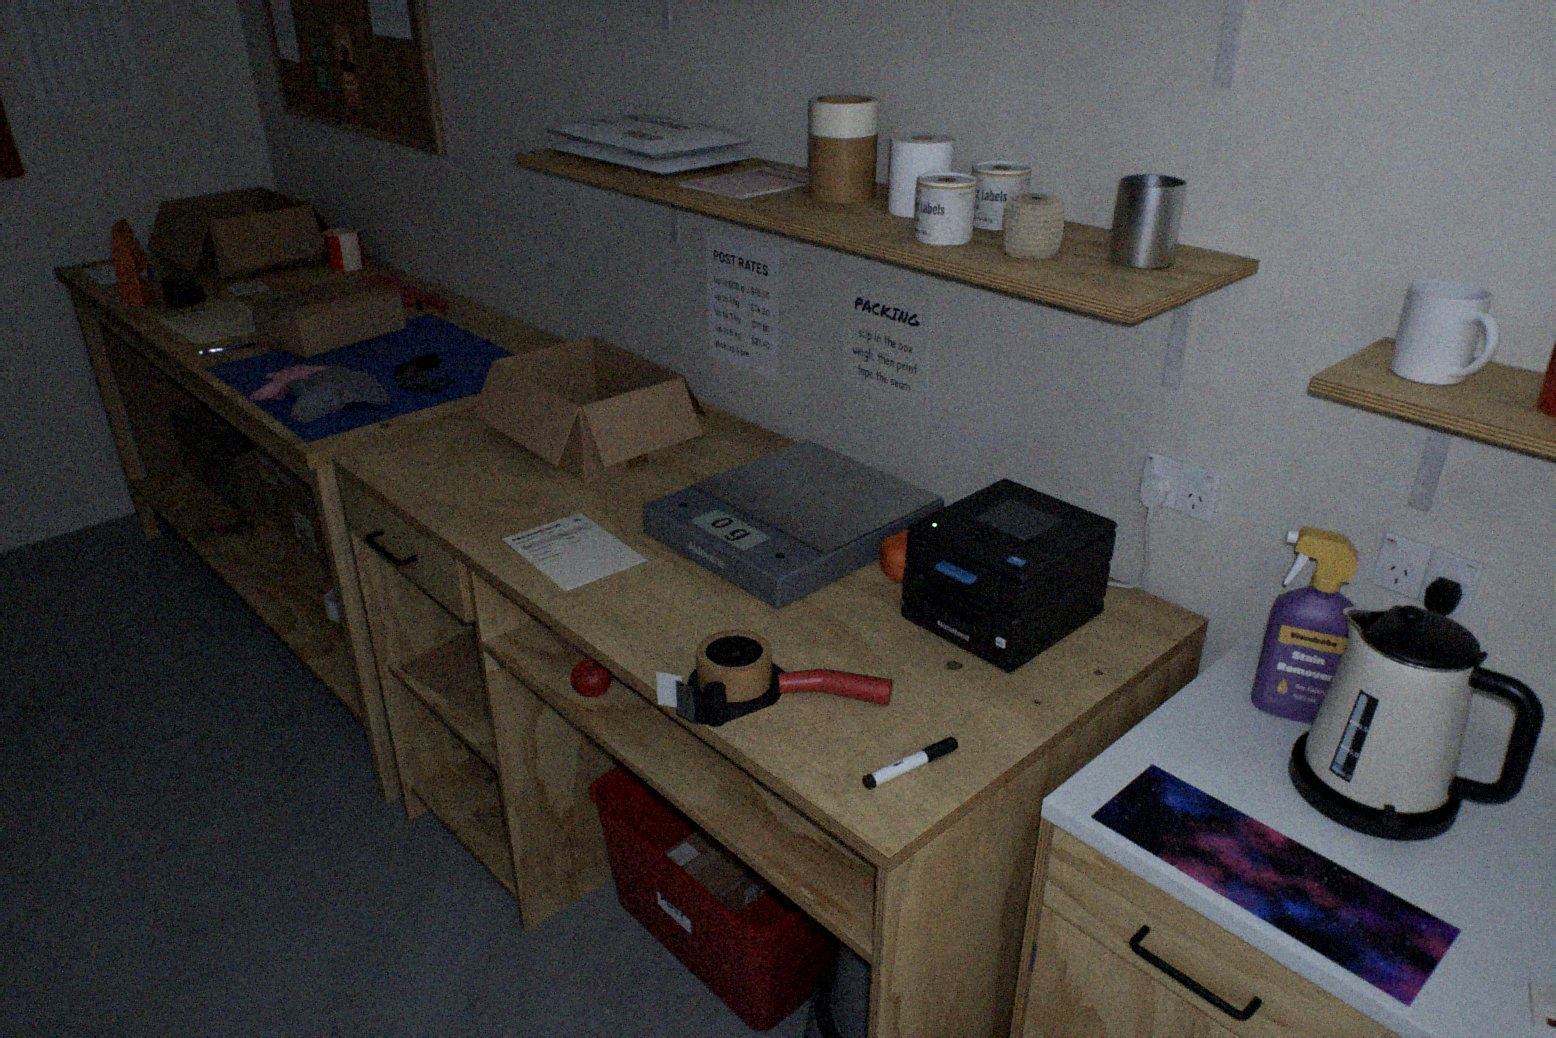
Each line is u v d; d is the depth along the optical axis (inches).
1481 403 46.38
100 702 116.48
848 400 82.72
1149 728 56.48
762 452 85.68
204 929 90.31
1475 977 43.20
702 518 71.52
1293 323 56.89
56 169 133.99
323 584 120.37
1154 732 56.20
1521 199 48.04
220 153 145.51
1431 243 51.12
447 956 87.93
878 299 77.18
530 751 83.48
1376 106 50.96
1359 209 52.88
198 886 94.33
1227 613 65.13
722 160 77.36
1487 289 50.07
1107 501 68.75
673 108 86.50
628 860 86.97
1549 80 46.00
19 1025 82.50
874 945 51.83
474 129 109.00
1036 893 54.36
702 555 69.93
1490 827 50.31
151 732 112.18
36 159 132.31
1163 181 56.10
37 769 107.32
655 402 81.60
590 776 88.86
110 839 99.15
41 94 130.42
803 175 75.33
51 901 92.91
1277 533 61.23
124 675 120.63
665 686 57.41
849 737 55.89
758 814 62.09
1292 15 52.30
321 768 107.40
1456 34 47.83
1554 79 45.87
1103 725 59.96
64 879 95.03
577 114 95.88
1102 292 52.09
